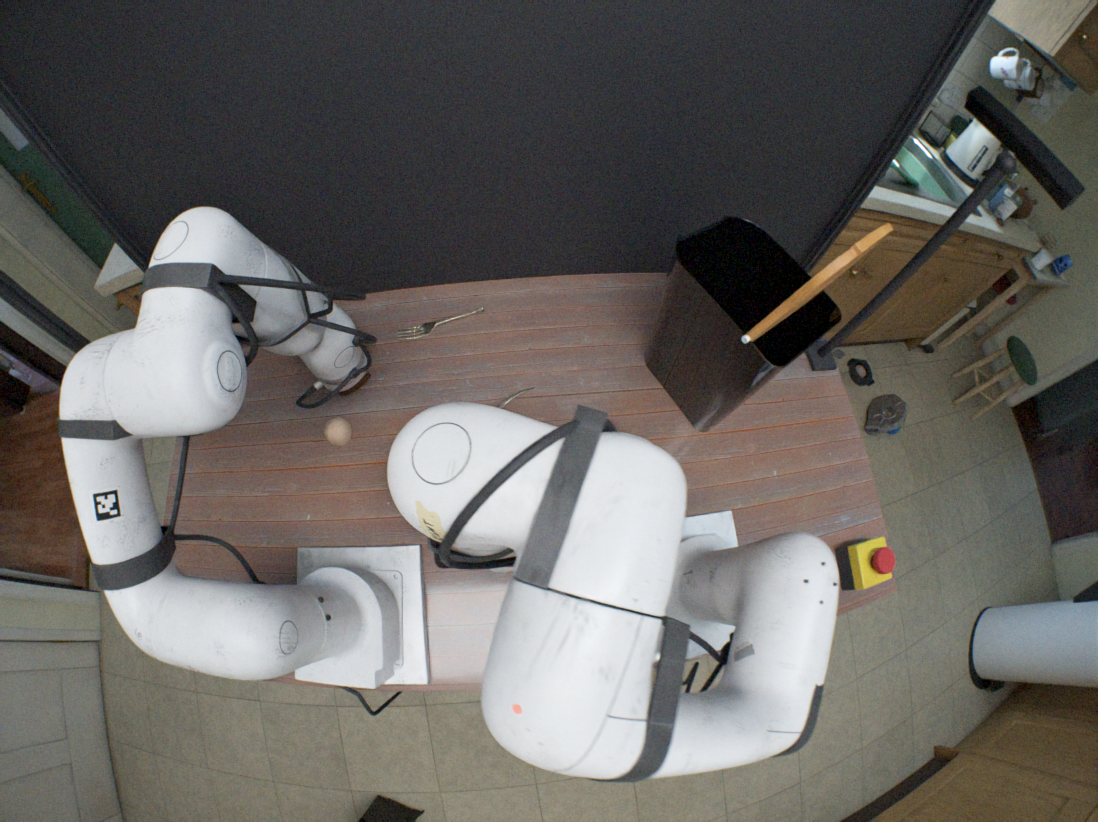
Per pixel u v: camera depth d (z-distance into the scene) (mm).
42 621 772
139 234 444
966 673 978
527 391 621
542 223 590
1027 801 363
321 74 329
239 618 231
